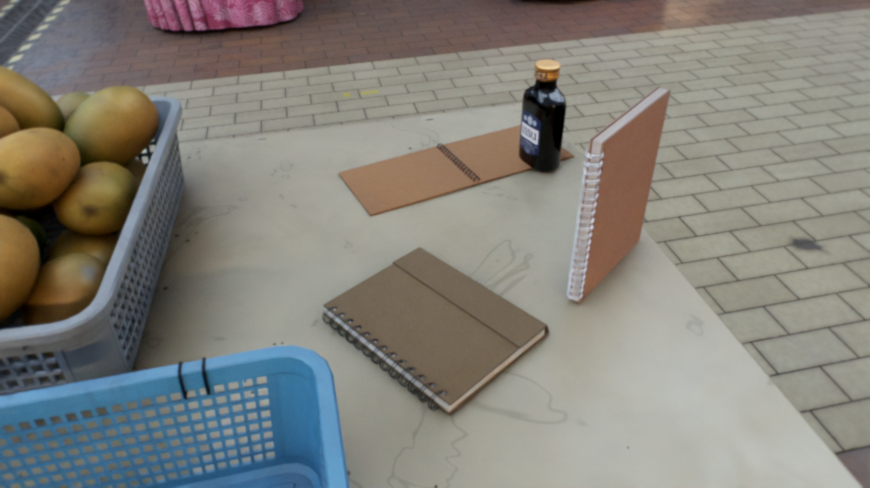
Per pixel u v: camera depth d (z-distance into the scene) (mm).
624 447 510
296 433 483
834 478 483
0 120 616
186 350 612
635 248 719
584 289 642
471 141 928
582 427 527
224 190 846
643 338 606
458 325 608
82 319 483
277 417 474
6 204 569
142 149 740
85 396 427
